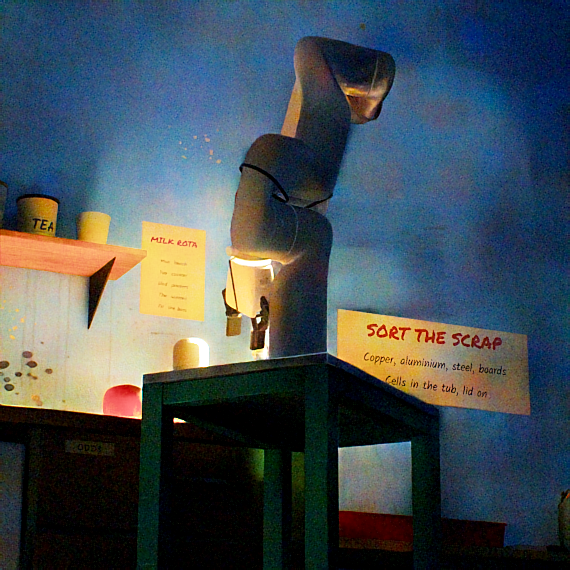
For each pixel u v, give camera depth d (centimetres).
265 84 361.2
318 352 247.0
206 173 348.1
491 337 370.1
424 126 378.3
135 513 262.8
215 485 270.6
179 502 266.9
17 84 333.3
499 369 368.7
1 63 332.9
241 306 292.7
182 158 346.4
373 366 353.6
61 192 331.2
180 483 267.9
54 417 259.7
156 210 340.1
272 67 363.2
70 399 320.0
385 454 349.5
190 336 335.8
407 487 349.8
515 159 388.1
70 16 343.2
